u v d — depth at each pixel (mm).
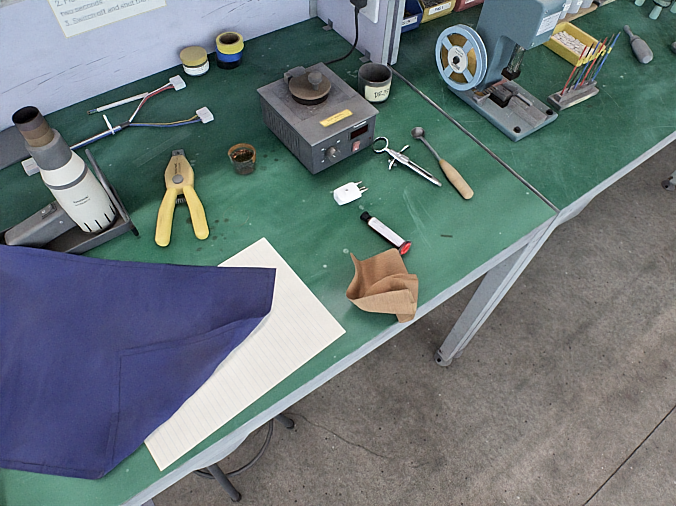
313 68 827
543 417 1339
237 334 612
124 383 585
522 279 1600
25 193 755
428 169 815
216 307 651
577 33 1046
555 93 932
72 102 879
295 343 627
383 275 674
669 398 1380
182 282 671
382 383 1381
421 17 1041
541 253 1663
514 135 853
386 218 751
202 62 917
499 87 892
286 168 804
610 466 1267
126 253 697
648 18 1147
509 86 895
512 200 783
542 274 1614
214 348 607
